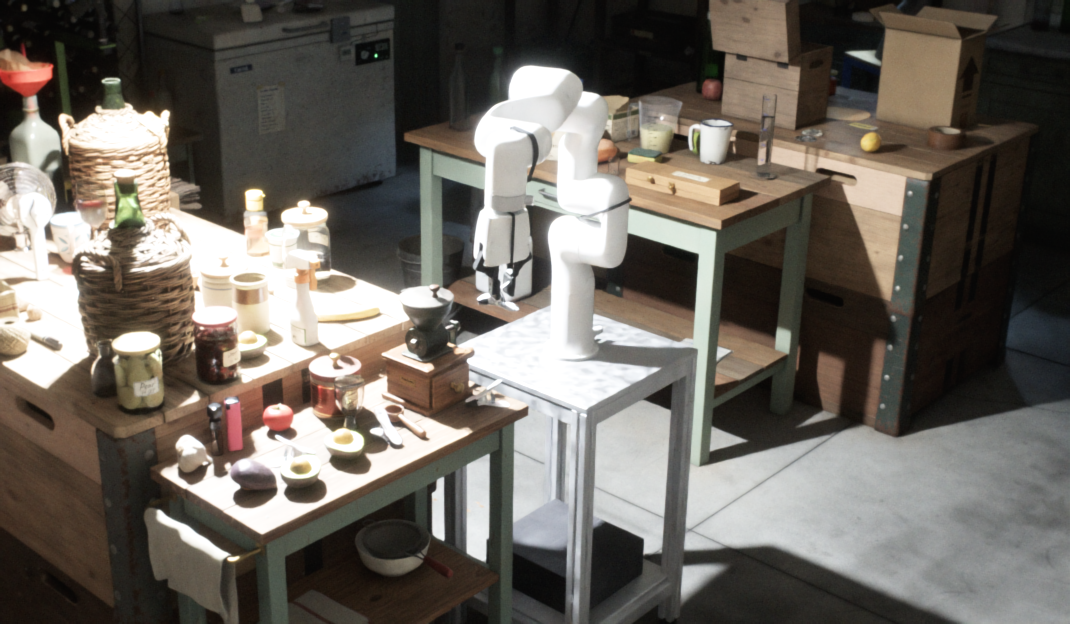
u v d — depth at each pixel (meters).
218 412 2.548
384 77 6.566
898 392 4.344
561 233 3.008
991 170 4.411
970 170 4.286
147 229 2.676
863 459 4.255
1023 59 5.885
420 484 2.648
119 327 2.657
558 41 8.229
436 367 2.725
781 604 3.530
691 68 7.218
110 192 3.281
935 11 4.662
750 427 4.441
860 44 6.540
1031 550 3.789
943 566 3.707
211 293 2.963
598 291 4.904
